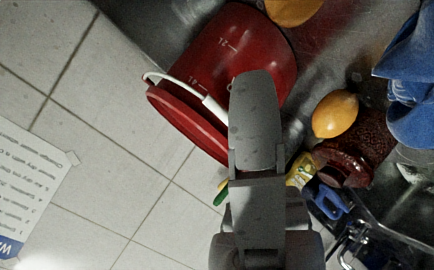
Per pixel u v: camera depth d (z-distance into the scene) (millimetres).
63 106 468
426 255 1001
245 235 115
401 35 221
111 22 436
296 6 199
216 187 666
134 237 633
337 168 372
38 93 447
